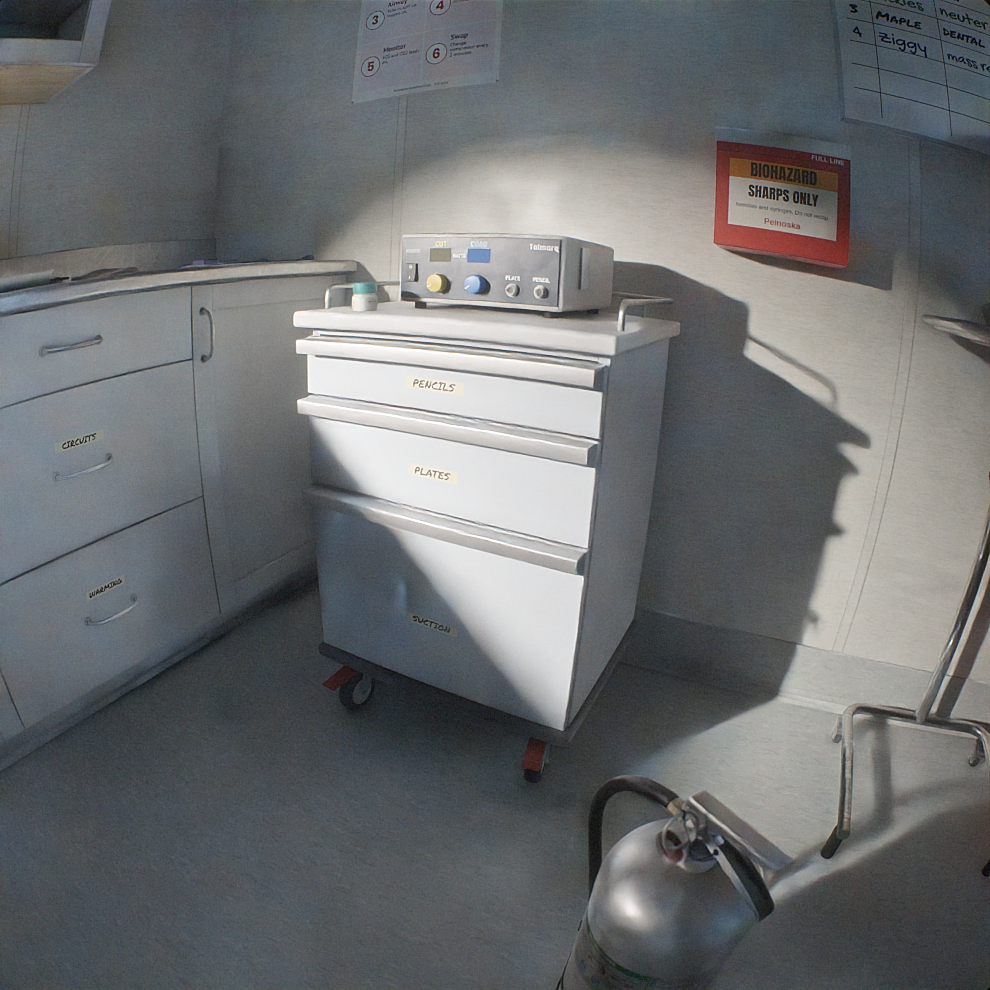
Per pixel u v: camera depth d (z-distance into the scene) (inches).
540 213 51.30
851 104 35.48
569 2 42.90
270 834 36.83
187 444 48.11
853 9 31.62
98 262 54.78
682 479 52.81
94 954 23.33
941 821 34.98
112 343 39.03
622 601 48.60
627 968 18.38
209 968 25.36
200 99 59.82
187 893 30.37
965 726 40.67
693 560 54.41
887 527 45.06
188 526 49.79
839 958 25.94
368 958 28.45
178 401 46.29
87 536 40.09
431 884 34.51
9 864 26.97
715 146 42.62
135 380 41.83
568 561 35.36
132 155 54.44
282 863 34.58
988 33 25.64
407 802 41.48
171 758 42.02
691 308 48.10
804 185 36.09
